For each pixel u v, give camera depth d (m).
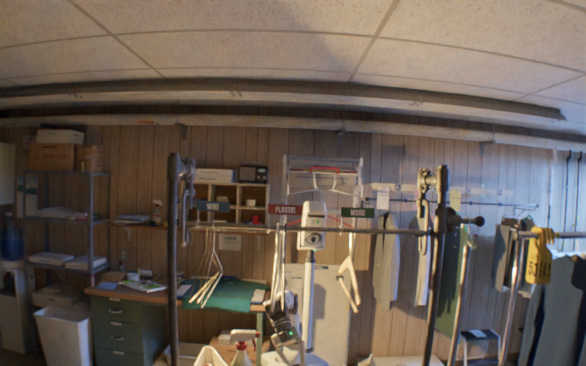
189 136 3.449
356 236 3.505
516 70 1.847
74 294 3.234
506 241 3.077
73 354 2.728
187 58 2.036
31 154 3.059
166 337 3.454
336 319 3.236
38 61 1.908
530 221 3.176
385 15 1.392
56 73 2.196
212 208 1.301
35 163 3.062
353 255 3.173
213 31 1.635
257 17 1.484
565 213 3.479
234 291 3.015
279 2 1.338
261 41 1.768
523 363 1.647
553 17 1.162
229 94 2.575
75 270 3.050
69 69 2.133
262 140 3.464
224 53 1.954
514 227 3.101
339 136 3.471
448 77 2.157
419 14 1.350
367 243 3.508
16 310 3.039
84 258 3.268
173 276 1.109
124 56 1.957
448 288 3.183
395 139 3.487
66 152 3.068
